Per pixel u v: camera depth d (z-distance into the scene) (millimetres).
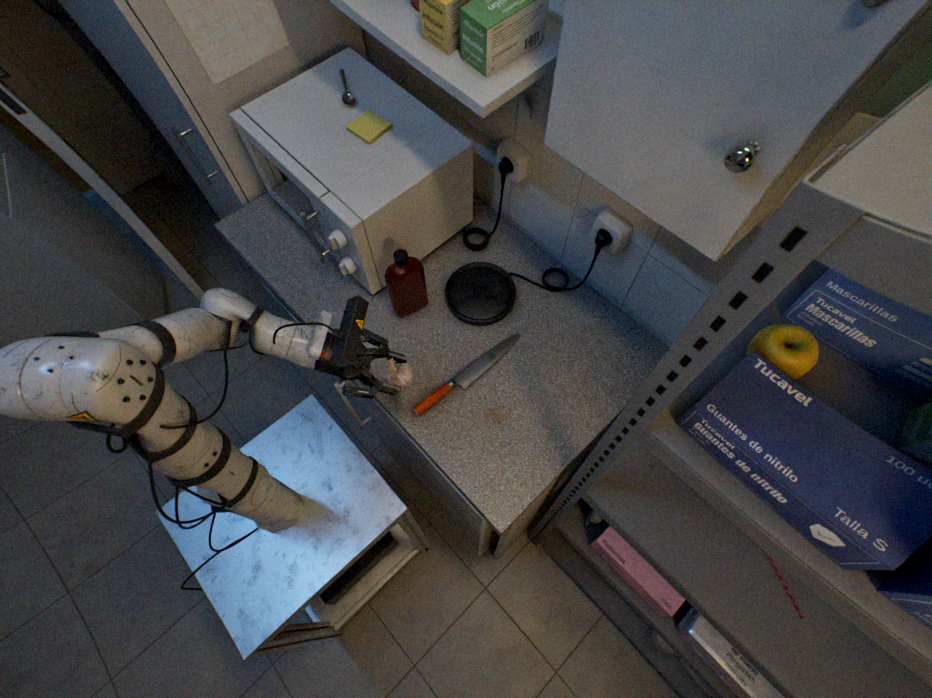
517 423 1154
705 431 655
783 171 642
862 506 588
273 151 1168
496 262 1354
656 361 1218
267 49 1244
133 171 2655
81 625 1831
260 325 877
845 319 701
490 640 1766
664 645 1563
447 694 1703
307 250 1380
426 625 1788
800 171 740
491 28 793
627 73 702
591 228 1192
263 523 1101
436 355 1234
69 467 2062
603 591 1737
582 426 1148
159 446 669
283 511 1103
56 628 1834
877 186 332
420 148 1165
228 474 831
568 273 1334
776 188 694
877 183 333
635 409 672
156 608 1836
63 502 2005
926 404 680
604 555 1359
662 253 1074
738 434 624
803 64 562
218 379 2217
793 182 773
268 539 1181
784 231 360
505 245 1378
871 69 553
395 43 900
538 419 1157
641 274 1164
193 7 1108
